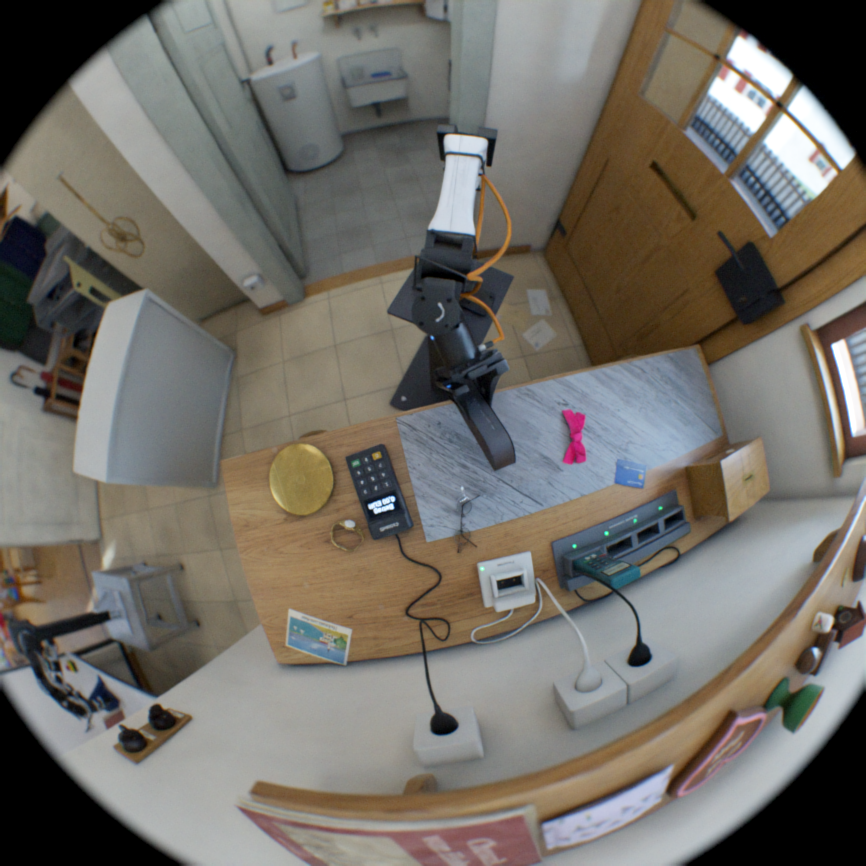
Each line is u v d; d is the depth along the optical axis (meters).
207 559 1.394
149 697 0.584
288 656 0.567
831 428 0.318
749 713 0.076
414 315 0.373
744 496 0.481
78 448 0.731
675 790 0.064
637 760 0.089
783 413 0.506
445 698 0.409
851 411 0.277
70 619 0.540
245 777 0.186
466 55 0.475
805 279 0.309
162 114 0.329
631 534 0.562
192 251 1.079
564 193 1.199
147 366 0.935
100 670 0.608
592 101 0.638
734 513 0.476
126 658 1.040
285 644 0.573
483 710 0.355
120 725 0.148
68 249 0.636
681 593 0.458
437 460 0.639
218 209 0.825
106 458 0.724
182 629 1.164
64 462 1.139
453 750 0.251
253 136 0.955
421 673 0.508
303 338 1.587
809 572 0.224
